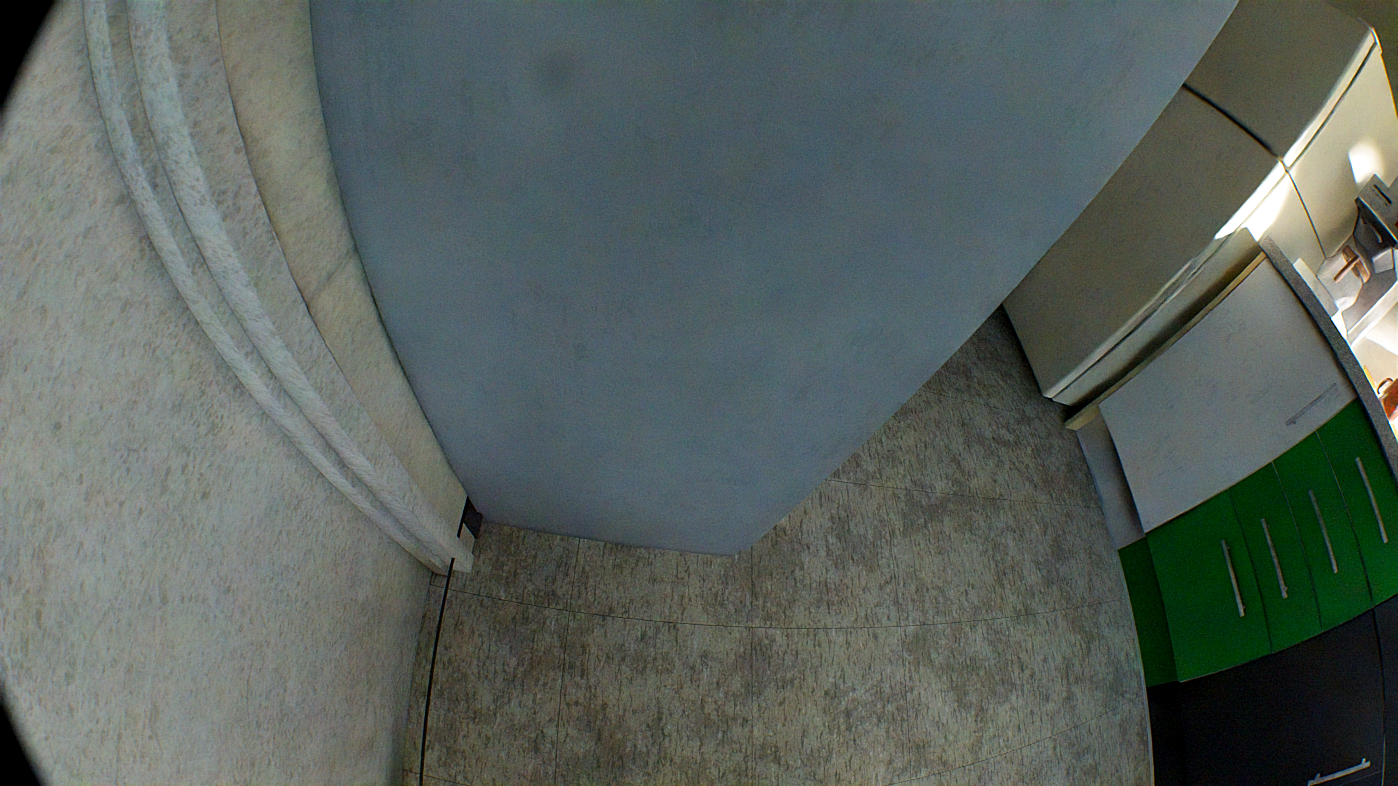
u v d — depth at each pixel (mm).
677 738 601
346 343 263
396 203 218
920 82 176
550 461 493
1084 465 1286
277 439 245
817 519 893
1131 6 118
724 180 226
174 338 129
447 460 518
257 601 210
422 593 570
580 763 537
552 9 145
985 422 1220
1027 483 1144
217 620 161
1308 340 563
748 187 229
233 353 171
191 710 110
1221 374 819
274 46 103
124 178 63
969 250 257
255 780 147
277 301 173
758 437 445
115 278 76
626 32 159
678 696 640
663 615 707
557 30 154
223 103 87
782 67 175
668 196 233
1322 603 426
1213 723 589
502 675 573
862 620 801
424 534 473
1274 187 580
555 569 691
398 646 475
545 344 332
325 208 200
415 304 289
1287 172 535
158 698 84
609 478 526
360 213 219
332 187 201
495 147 200
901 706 722
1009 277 273
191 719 106
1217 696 613
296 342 198
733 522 643
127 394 96
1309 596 467
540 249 259
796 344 334
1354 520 395
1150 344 1094
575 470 511
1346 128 341
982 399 1273
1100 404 1225
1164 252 907
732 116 196
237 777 128
